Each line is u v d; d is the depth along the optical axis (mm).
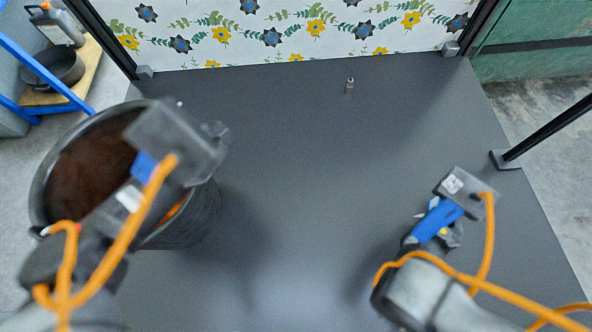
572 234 1341
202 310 592
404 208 674
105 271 184
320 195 701
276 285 607
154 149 233
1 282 1373
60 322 188
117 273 281
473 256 615
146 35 816
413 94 840
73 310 204
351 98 845
